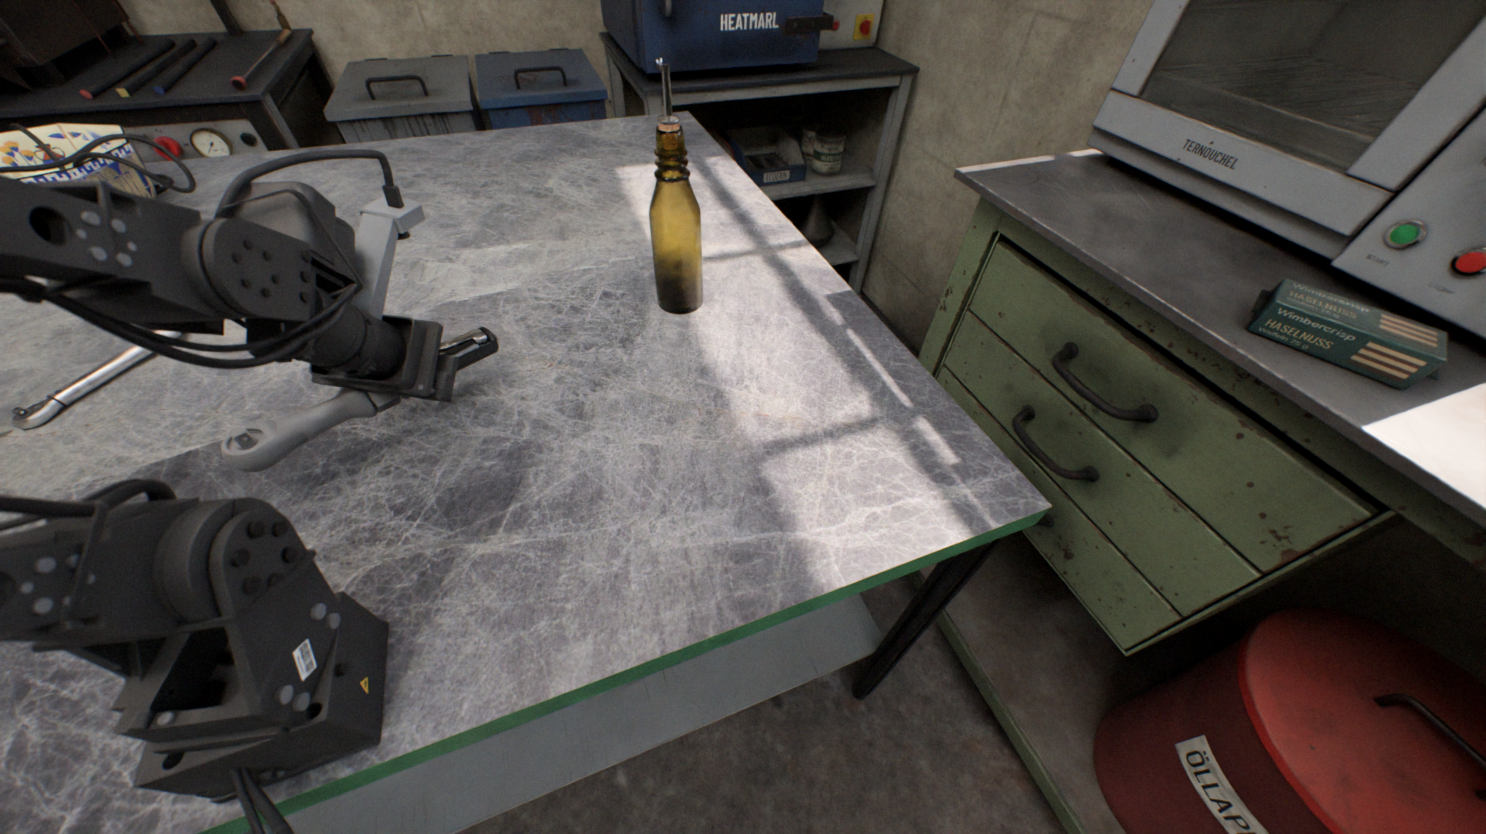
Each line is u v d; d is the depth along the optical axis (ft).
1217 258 1.736
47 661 1.250
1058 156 2.320
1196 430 1.646
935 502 1.633
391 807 2.419
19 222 0.678
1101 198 2.032
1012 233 2.128
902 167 5.451
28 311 2.159
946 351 2.702
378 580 1.410
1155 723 2.389
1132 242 1.795
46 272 0.753
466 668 1.265
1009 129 4.130
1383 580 2.684
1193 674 2.302
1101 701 3.003
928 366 2.855
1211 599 1.729
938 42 4.596
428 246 2.597
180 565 0.814
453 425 1.796
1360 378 1.334
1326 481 1.380
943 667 3.615
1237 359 1.411
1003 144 4.216
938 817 3.044
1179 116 1.892
